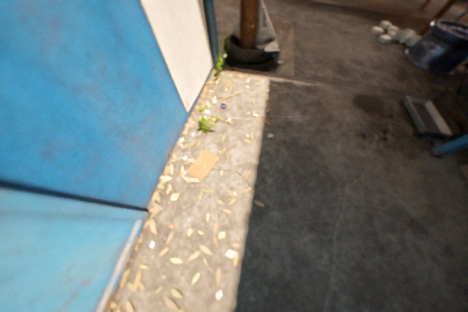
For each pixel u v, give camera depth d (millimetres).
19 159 200
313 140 703
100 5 263
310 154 665
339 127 748
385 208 552
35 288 233
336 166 638
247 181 598
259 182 597
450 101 894
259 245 489
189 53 623
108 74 309
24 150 204
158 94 488
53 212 235
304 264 463
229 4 1641
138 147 444
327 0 1849
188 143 680
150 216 524
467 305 406
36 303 236
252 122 748
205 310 403
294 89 885
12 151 192
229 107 794
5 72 173
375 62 1087
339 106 825
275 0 1760
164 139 576
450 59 968
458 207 555
